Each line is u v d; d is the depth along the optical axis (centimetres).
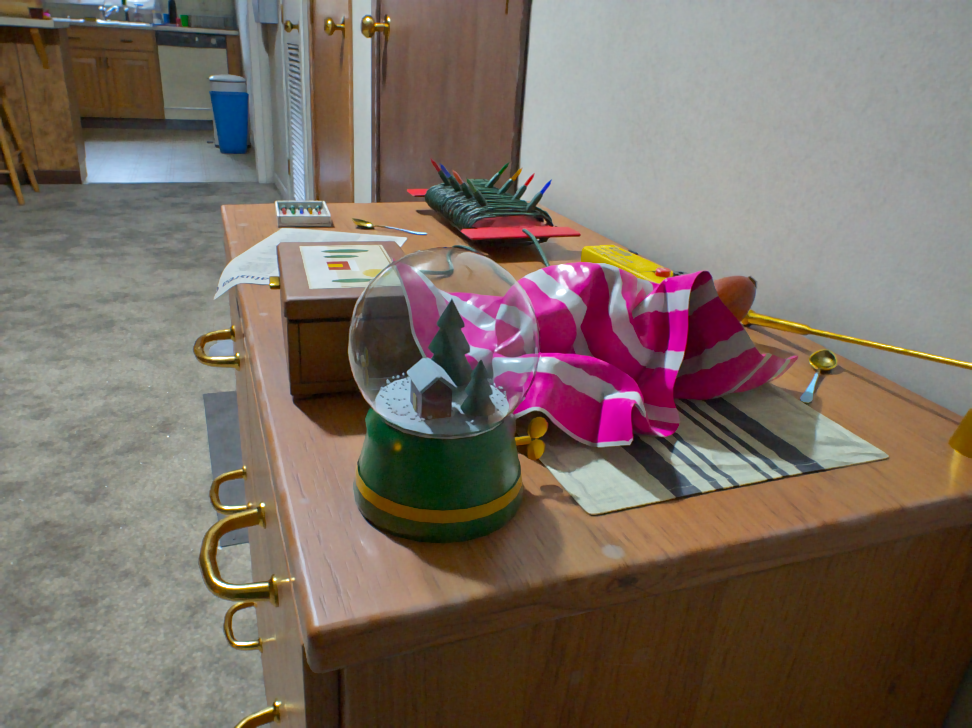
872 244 55.8
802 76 60.8
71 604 126.4
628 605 35.5
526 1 106.6
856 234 57.1
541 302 44.9
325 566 31.5
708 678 40.3
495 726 35.7
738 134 68.5
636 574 33.0
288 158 401.8
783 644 41.6
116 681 112.2
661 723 40.5
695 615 37.7
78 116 460.8
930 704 50.9
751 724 43.8
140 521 148.7
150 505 153.8
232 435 181.7
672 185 78.8
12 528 144.2
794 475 40.8
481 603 30.5
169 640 120.3
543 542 34.0
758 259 67.5
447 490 32.8
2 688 109.8
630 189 86.5
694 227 75.9
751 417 46.9
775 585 39.1
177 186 459.2
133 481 161.4
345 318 44.4
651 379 44.9
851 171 57.0
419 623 29.6
